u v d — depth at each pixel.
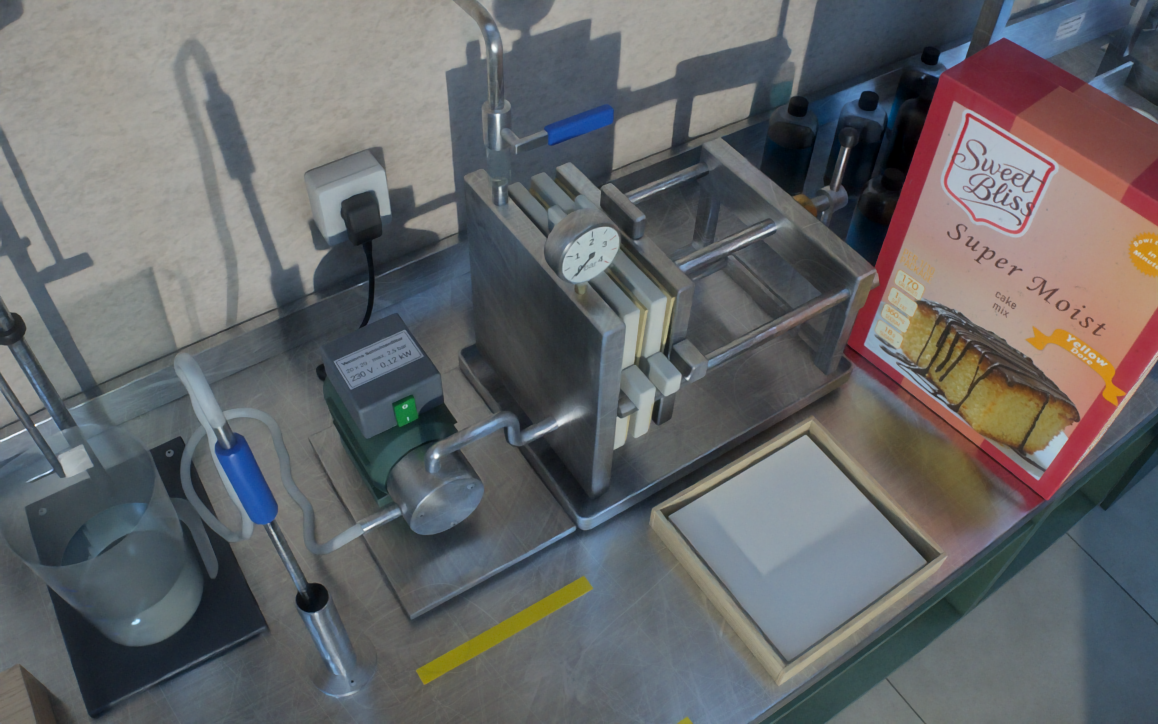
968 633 1.876
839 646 0.933
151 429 1.094
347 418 0.975
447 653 0.924
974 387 1.057
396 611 0.953
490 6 1.026
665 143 1.356
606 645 0.933
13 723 0.793
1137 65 1.543
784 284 1.271
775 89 1.414
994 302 0.976
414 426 0.940
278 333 1.150
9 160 0.825
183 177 0.951
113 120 0.863
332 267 1.157
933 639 1.746
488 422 0.919
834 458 1.070
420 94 1.056
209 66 0.885
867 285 0.998
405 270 1.204
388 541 0.984
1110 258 0.836
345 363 0.928
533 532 0.995
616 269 0.872
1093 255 0.850
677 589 0.975
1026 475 1.054
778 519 1.009
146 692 0.883
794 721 1.642
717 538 0.993
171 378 1.097
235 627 0.924
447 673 0.910
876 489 1.022
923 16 1.502
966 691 1.793
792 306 1.189
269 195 1.031
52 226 0.897
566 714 0.885
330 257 1.144
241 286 1.094
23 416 0.703
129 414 1.095
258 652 0.917
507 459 1.055
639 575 0.985
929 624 1.766
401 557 0.972
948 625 1.764
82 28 0.786
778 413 1.080
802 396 1.095
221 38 0.873
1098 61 1.694
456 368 1.140
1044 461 1.021
